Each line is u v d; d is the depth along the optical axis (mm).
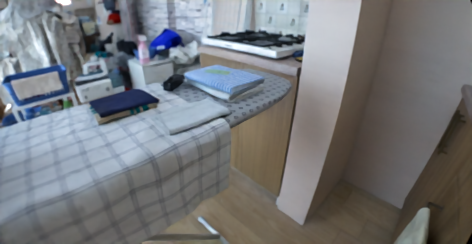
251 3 1592
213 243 1113
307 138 990
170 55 2091
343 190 1456
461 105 820
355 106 1035
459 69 841
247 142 1327
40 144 418
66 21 1926
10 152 386
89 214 328
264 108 634
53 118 523
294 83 943
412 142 1110
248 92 665
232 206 1350
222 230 1190
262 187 1481
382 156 1276
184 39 2473
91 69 3046
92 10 9027
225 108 563
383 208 1287
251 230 1192
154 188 423
